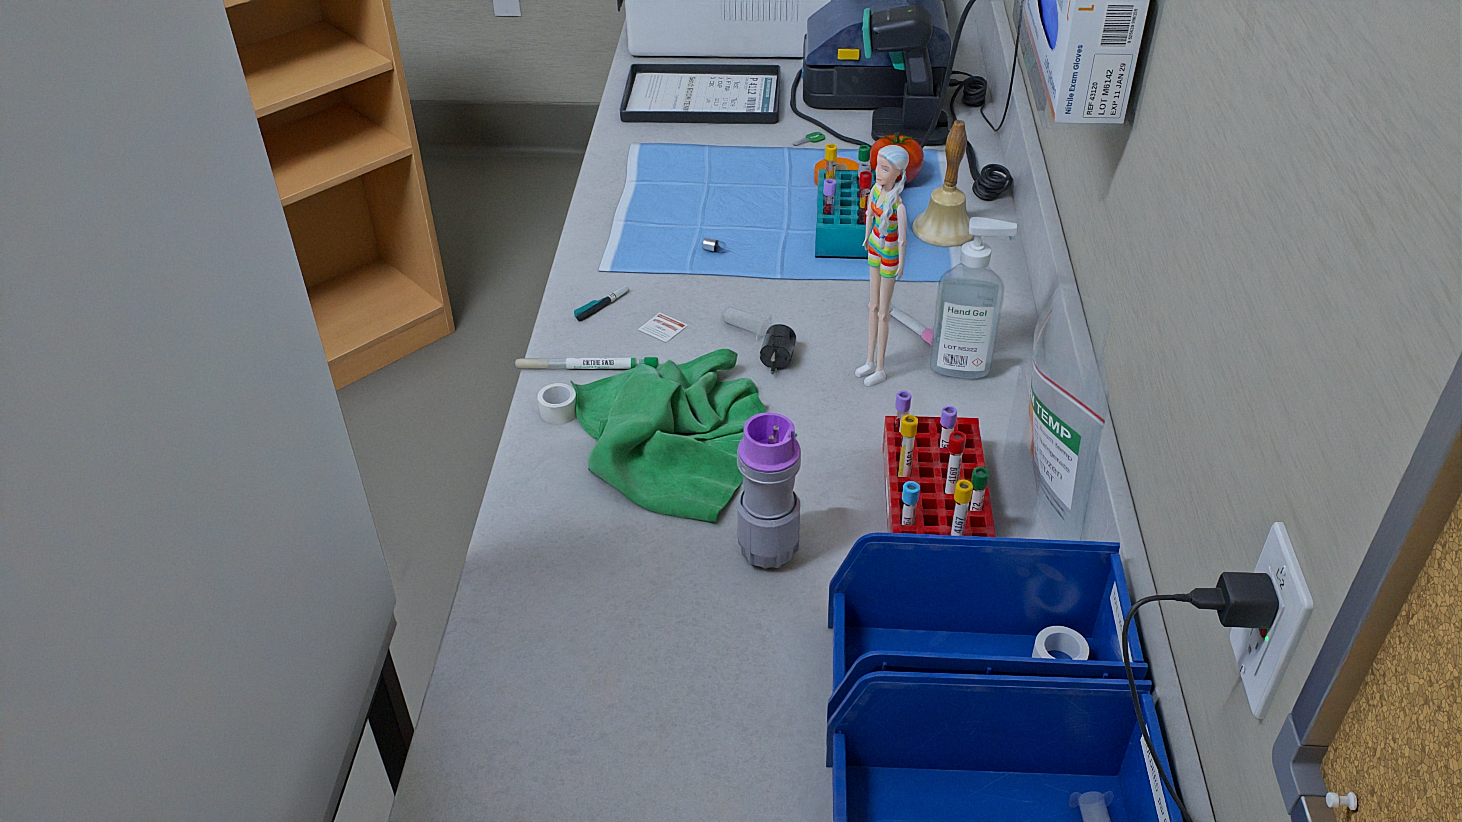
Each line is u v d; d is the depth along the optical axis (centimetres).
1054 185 152.2
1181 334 99.7
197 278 78.7
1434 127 60.5
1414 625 58.4
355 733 111.5
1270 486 80.1
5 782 60.7
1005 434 134.0
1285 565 75.9
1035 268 151.7
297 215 281.0
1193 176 97.8
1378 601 59.5
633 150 181.7
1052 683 94.3
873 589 110.3
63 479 64.8
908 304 152.1
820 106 189.7
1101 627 108.9
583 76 341.0
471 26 333.6
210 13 79.4
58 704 64.9
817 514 125.5
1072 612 110.3
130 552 71.6
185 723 78.7
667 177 175.7
